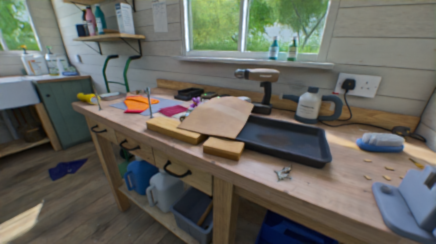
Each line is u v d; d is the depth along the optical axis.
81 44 1.861
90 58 1.853
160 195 0.908
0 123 1.790
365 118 0.683
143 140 0.573
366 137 0.478
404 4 0.527
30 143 1.796
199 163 0.448
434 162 0.430
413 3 0.514
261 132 0.587
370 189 0.338
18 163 1.686
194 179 0.539
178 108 0.799
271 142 0.520
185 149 0.474
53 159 1.785
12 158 1.760
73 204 1.260
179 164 0.556
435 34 0.509
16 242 0.964
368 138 0.480
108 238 1.036
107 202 1.297
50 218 1.136
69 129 1.942
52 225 1.089
